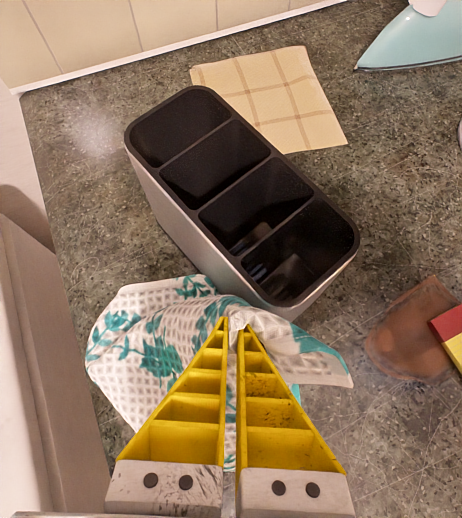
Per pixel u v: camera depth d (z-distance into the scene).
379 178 0.399
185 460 0.136
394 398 0.322
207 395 0.140
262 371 0.167
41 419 0.425
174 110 0.279
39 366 0.448
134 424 0.300
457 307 0.339
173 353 0.264
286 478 0.113
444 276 0.361
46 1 0.362
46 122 0.421
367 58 0.430
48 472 0.406
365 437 0.312
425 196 0.391
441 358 0.332
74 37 0.402
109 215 0.381
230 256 0.228
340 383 0.207
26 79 0.424
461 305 0.340
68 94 0.435
